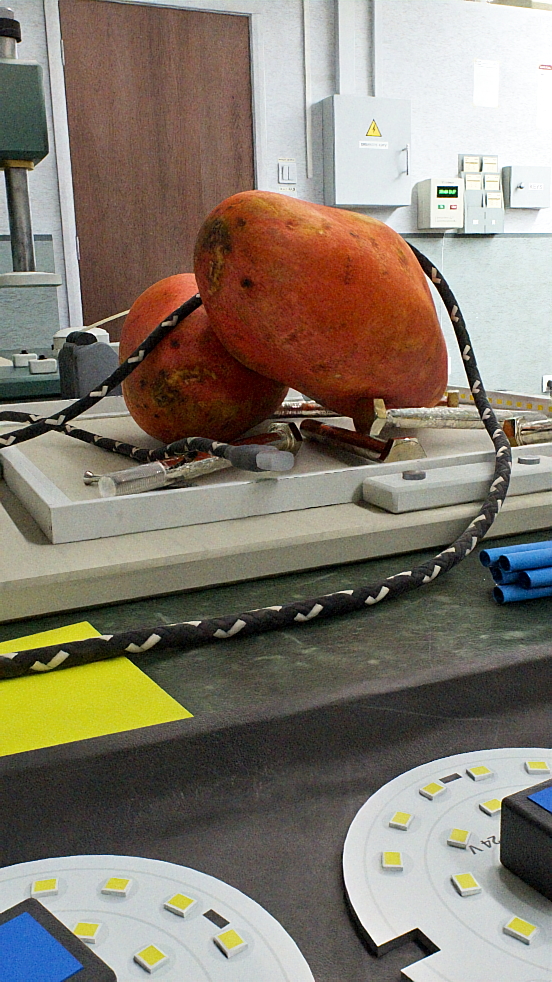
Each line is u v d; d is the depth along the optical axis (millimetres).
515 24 4208
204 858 128
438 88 4103
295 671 199
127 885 119
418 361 377
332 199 3891
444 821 132
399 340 357
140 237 3664
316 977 105
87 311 3631
